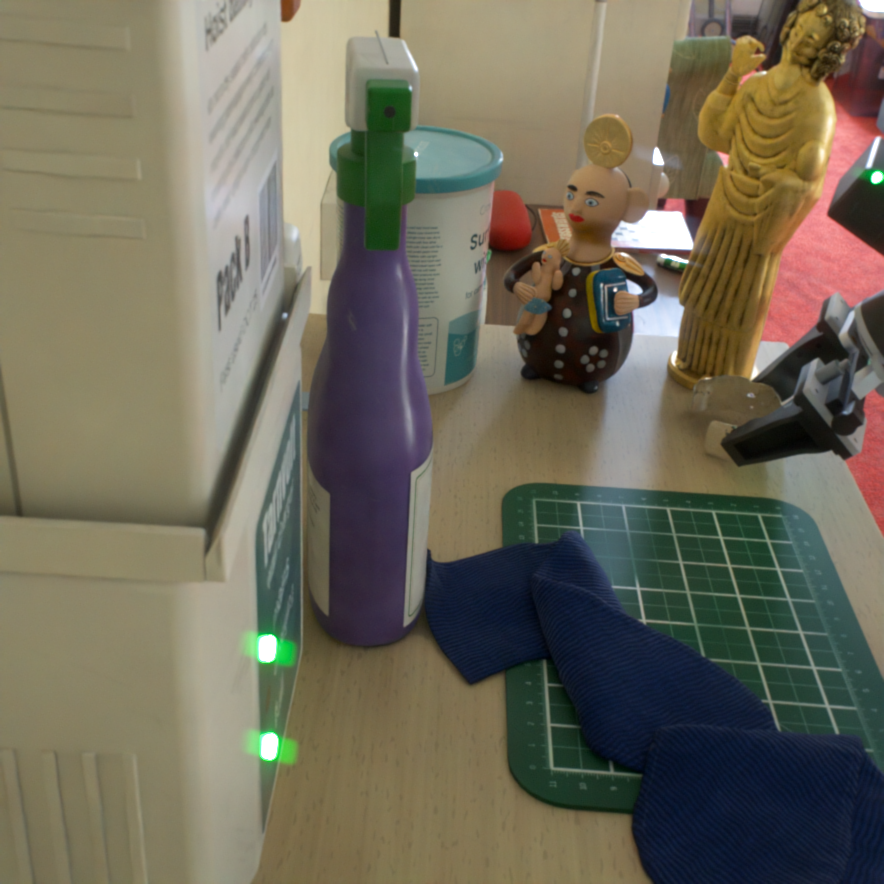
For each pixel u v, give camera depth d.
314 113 1.070
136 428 0.237
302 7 0.952
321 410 0.520
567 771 0.500
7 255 0.219
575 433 0.746
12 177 0.211
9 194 0.213
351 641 0.557
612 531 0.652
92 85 0.202
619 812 0.486
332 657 0.557
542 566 0.598
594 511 0.667
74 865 0.289
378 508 0.517
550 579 0.573
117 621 0.249
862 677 0.561
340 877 0.453
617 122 0.730
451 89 2.070
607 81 2.052
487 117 2.093
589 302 0.759
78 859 0.288
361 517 0.519
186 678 0.258
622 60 2.033
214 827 0.288
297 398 0.338
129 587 0.245
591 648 0.543
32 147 0.208
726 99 0.735
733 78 0.728
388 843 0.468
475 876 0.457
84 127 0.206
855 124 4.454
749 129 0.723
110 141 0.207
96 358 0.229
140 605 0.247
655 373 0.822
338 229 0.749
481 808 0.485
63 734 0.267
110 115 0.204
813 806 0.483
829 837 0.472
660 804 0.484
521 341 0.794
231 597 0.266
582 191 0.743
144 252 0.218
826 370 0.649
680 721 0.525
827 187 3.827
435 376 0.772
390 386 0.505
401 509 0.521
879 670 0.566
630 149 0.733
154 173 0.210
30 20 0.197
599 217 0.745
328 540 0.534
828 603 0.607
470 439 0.734
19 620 0.250
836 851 0.465
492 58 2.040
